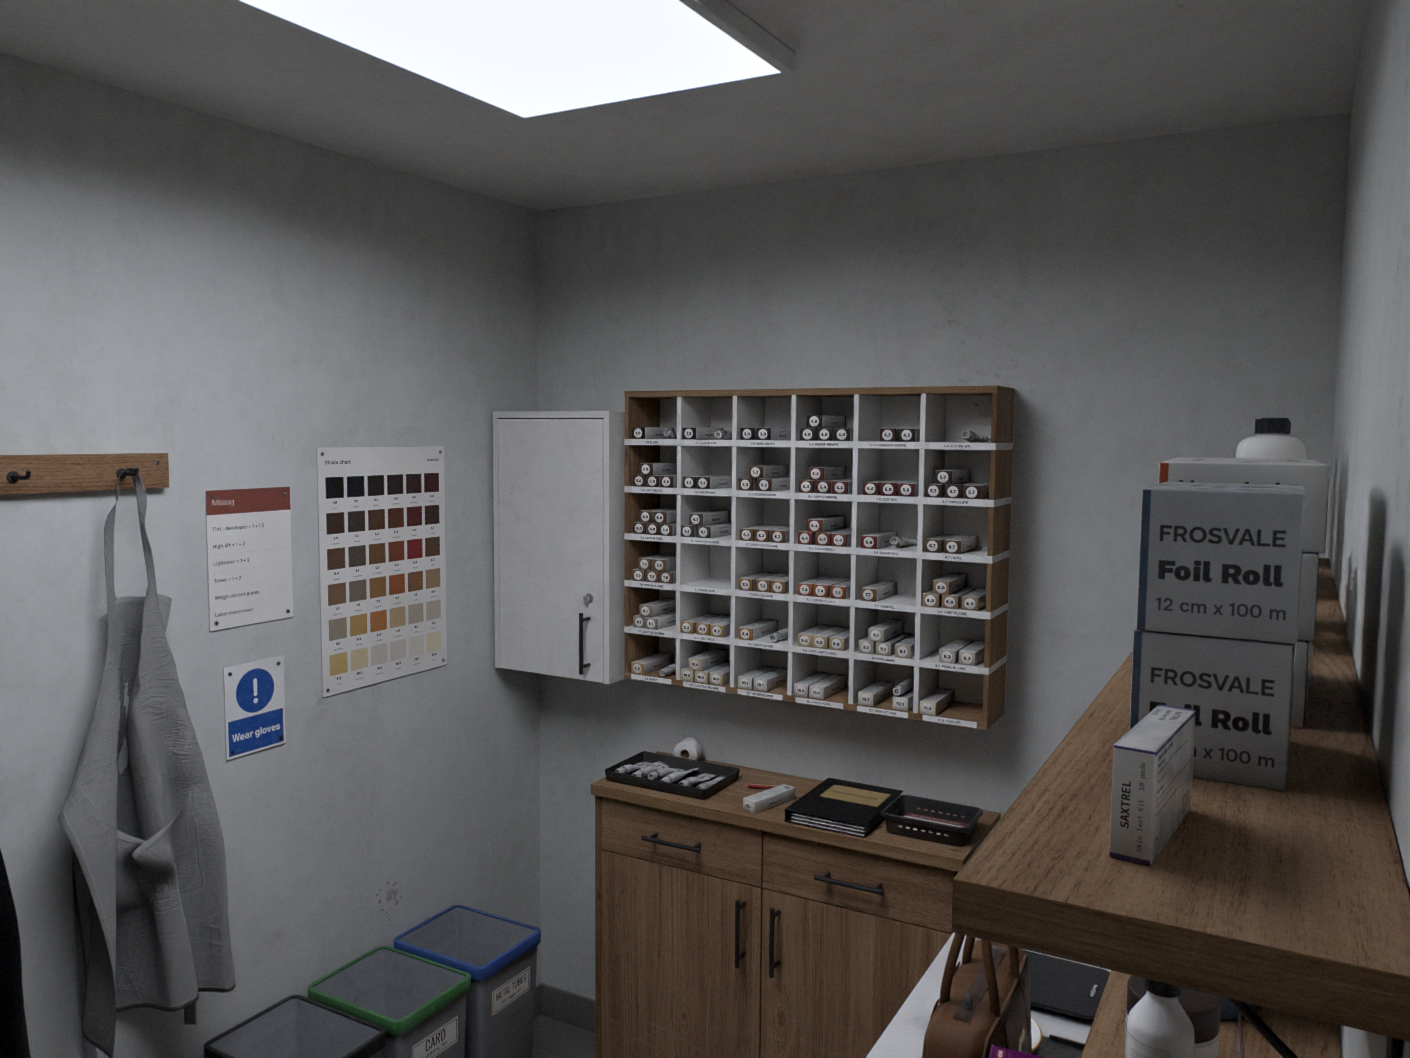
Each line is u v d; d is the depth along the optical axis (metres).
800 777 2.851
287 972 2.493
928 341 2.603
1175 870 0.547
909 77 1.951
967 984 1.385
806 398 2.656
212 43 1.805
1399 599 0.656
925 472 2.465
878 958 2.440
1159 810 0.561
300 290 2.433
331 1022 2.424
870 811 2.508
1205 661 0.687
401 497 2.733
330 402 2.523
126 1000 2.122
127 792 2.121
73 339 1.990
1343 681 0.974
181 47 1.825
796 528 2.640
